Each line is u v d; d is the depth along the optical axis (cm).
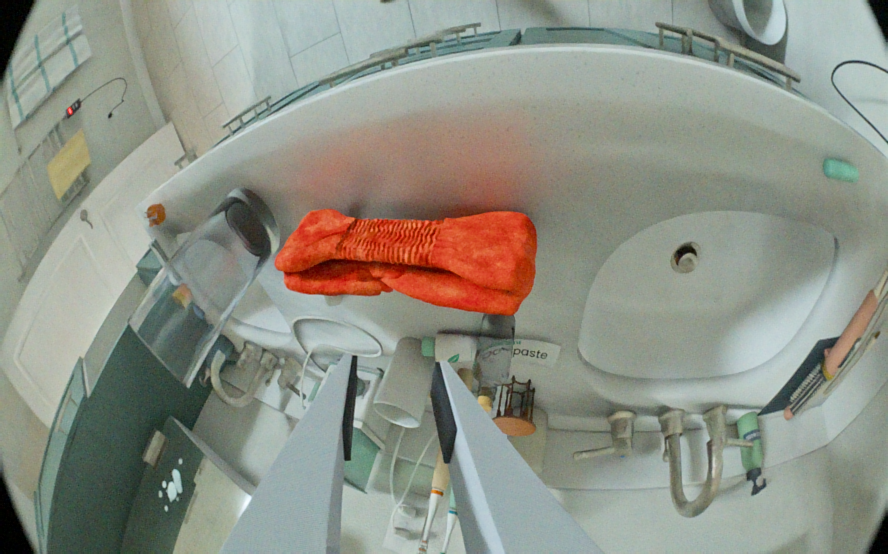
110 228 97.7
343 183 27.5
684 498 28.3
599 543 36.3
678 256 40.1
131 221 113.6
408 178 25.5
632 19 64.8
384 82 20.2
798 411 24.4
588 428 48.1
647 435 44.5
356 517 47.6
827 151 9.0
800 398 24.1
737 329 37.0
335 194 28.7
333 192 28.6
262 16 87.4
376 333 43.9
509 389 43.2
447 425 8.2
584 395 40.9
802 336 22.3
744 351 34.2
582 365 38.7
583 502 42.1
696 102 14.2
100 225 89.0
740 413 35.2
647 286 45.3
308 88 72.6
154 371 54.4
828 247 15.9
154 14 78.0
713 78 12.6
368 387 48.2
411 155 23.9
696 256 37.3
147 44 92.1
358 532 45.5
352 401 8.2
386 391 36.2
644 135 17.4
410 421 39.5
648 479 39.2
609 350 43.6
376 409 38.4
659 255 41.1
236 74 107.9
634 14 63.4
